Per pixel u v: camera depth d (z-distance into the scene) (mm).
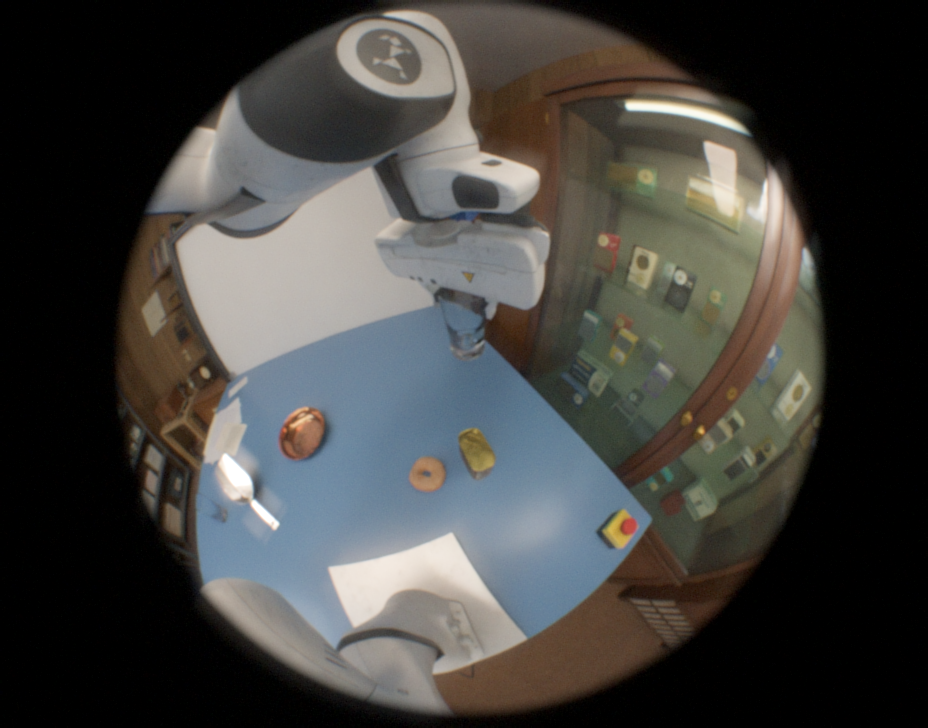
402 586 207
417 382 663
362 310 913
